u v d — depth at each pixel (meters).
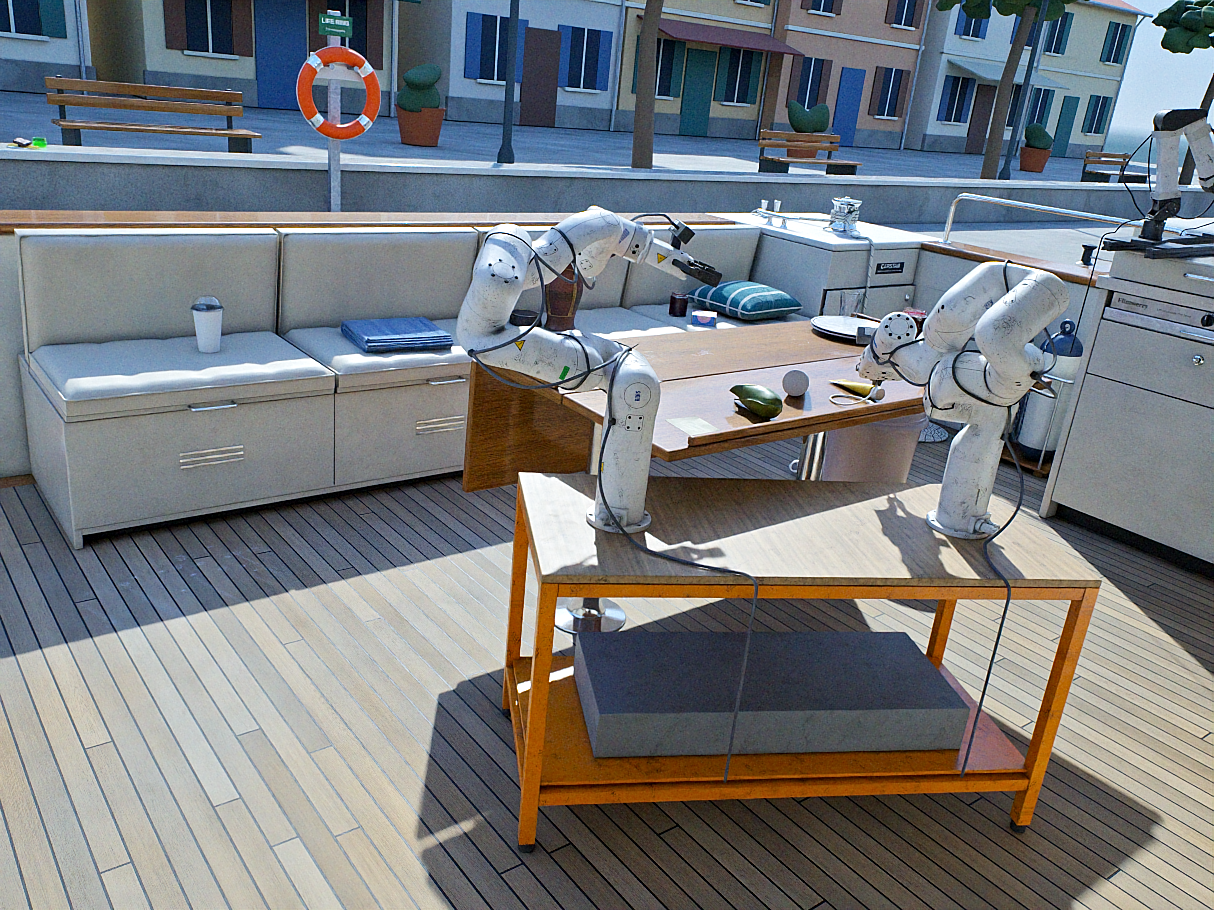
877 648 2.240
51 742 2.069
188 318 3.226
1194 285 3.226
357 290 3.533
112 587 2.656
